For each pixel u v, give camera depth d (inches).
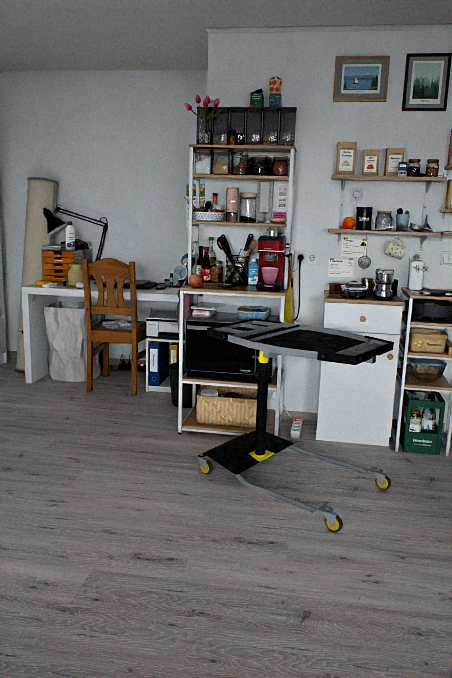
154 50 150.92
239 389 143.11
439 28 123.96
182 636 70.79
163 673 65.04
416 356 123.83
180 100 172.82
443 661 68.09
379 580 82.90
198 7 118.13
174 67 168.15
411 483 113.55
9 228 189.54
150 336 163.17
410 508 103.75
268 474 115.53
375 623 74.10
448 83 125.25
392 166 127.24
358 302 123.34
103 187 181.83
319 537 93.49
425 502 106.12
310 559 87.44
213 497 105.52
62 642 69.20
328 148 132.61
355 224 131.89
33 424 138.14
